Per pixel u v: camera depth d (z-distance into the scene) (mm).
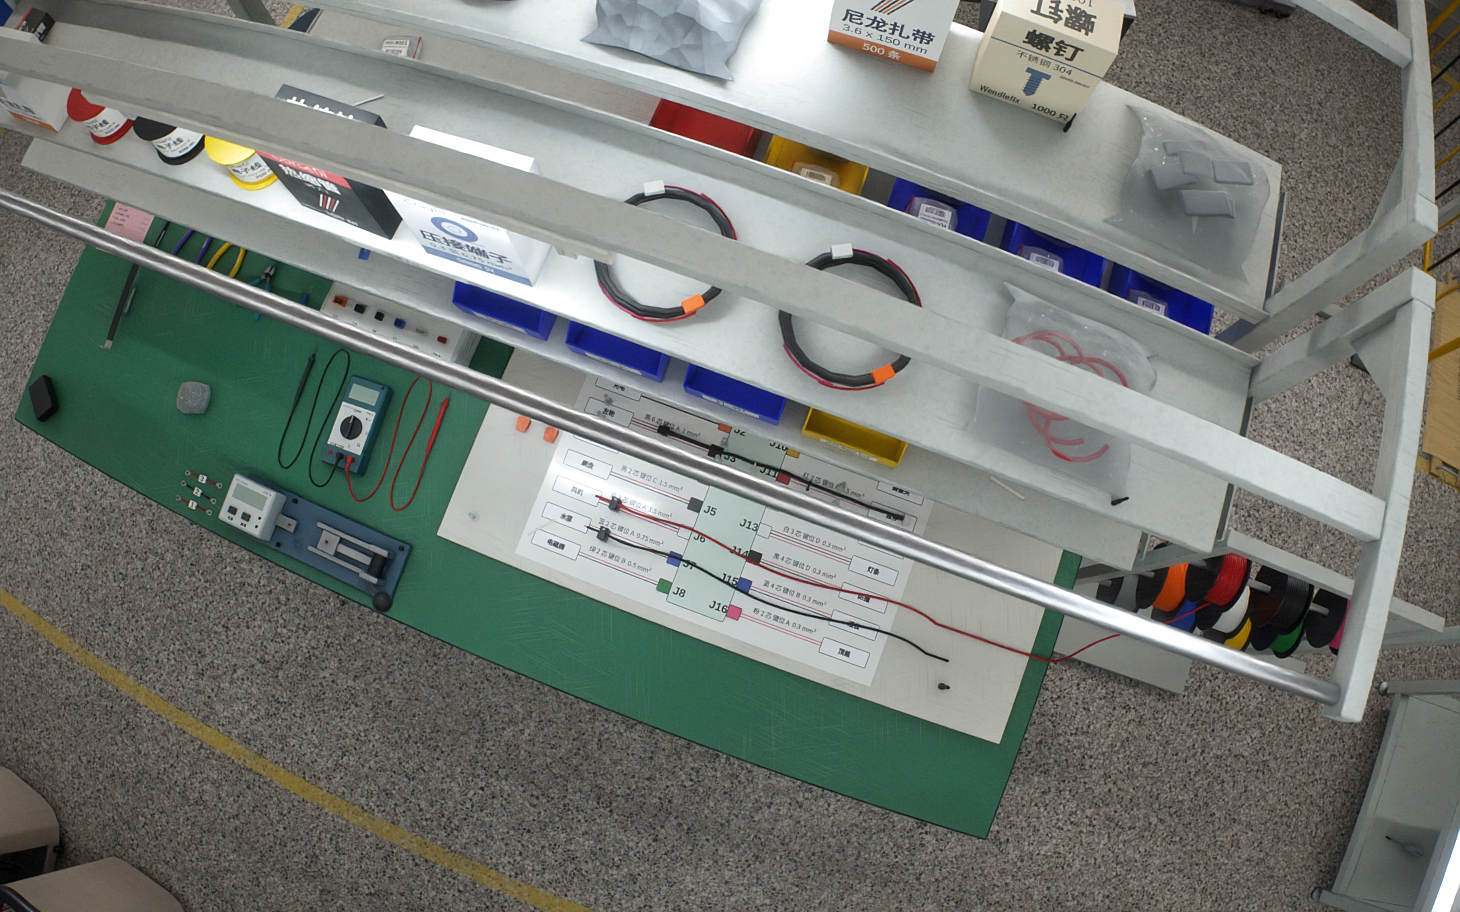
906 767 1829
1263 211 1328
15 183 2928
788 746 1835
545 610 1880
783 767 1826
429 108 1332
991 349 858
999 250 1274
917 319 862
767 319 1274
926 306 1282
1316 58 3124
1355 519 832
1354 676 795
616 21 1330
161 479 1913
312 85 1341
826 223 1303
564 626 1874
